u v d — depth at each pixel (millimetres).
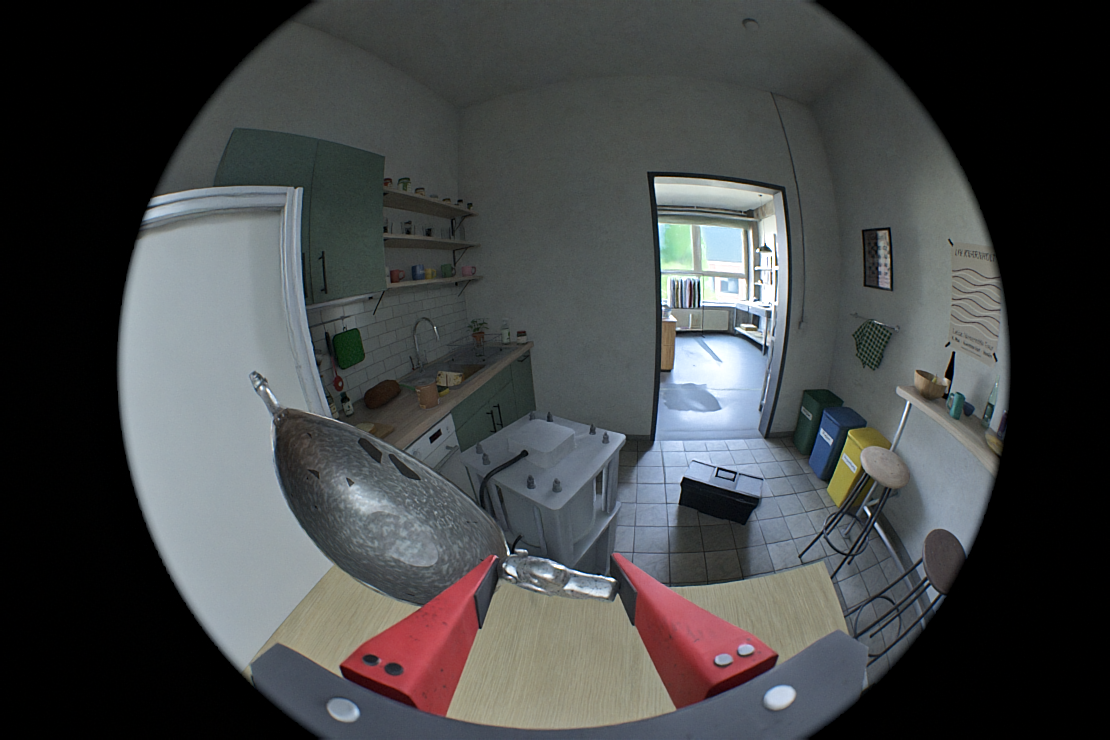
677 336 6232
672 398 3117
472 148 1844
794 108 1003
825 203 1285
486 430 1609
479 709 163
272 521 268
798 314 1689
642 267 1919
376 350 1386
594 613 368
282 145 356
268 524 256
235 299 230
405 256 1559
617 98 1457
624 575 91
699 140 1451
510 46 945
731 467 1818
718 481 1395
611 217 1846
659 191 4750
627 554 1266
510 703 183
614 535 1139
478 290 2269
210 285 166
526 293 2186
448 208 1673
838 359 1597
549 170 1810
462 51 898
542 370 2370
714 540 1230
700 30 609
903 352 793
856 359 1341
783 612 249
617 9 571
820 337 1675
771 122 1170
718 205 5212
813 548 895
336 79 506
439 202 1509
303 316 379
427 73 1038
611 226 1869
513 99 1606
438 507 233
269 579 196
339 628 234
